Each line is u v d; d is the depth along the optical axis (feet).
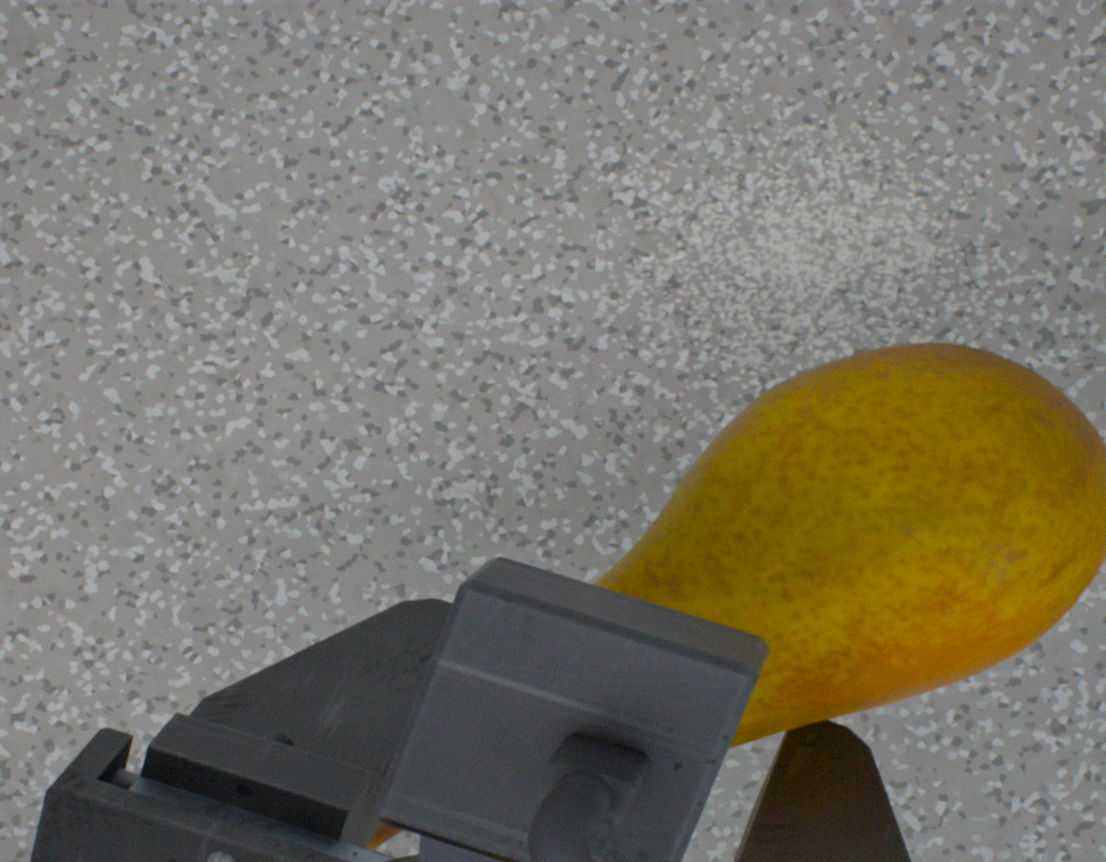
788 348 2.105
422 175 2.105
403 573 2.105
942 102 2.105
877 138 2.105
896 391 1.407
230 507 2.105
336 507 2.105
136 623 2.105
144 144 2.105
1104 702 2.105
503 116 2.105
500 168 2.105
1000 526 1.380
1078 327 2.105
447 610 1.532
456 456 2.105
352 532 2.105
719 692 1.093
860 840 1.407
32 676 2.105
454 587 2.105
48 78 2.105
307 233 2.105
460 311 2.105
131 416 2.105
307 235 2.105
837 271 2.105
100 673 2.105
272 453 2.105
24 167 2.105
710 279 2.105
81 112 2.105
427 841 1.145
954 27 2.105
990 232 2.105
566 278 2.105
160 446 2.105
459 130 2.105
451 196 2.105
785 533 1.393
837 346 2.105
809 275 2.105
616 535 2.105
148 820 1.288
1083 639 2.105
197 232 2.105
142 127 2.105
